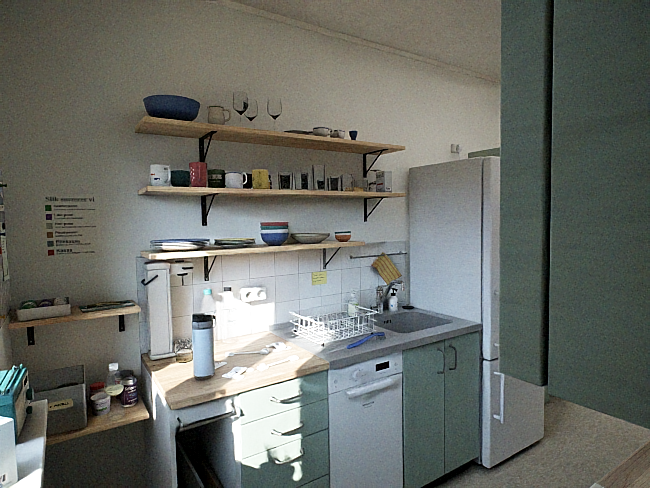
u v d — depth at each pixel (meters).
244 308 2.156
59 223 1.696
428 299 2.678
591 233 0.124
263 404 1.587
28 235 1.641
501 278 0.152
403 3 2.099
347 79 2.478
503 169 0.149
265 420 1.594
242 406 1.538
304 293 2.358
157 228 1.910
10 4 1.579
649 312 0.113
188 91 1.963
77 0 1.699
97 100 1.754
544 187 0.137
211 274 2.051
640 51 0.112
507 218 0.149
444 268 2.553
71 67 1.697
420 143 2.845
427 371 2.098
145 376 1.796
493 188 2.263
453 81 3.007
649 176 0.111
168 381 1.554
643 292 0.114
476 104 3.165
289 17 2.222
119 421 1.577
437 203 2.574
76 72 1.708
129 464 1.885
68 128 1.700
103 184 1.780
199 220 2.017
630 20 0.113
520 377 0.148
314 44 2.339
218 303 2.077
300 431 1.686
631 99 0.114
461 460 2.283
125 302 1.748
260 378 1.567
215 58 2.028
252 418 1.563
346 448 1.829
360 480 1.883
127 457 1.879
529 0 0.138
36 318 1.491
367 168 2.592
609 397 0.122
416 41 2.555
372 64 2.580
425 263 2.684
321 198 2.409
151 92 1.872
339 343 2.011
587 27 0.122
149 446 1.800
